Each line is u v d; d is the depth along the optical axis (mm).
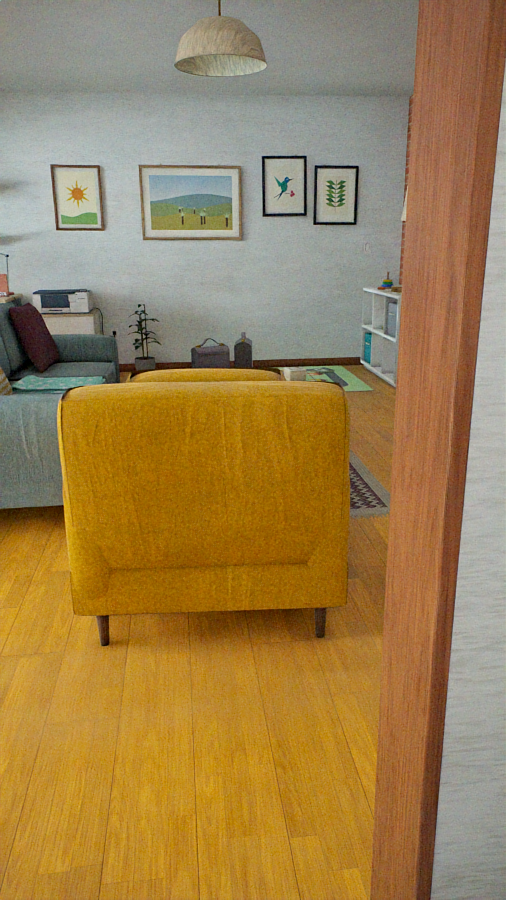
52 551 2762
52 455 2788
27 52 4579
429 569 612
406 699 696
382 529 2941
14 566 2639
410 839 705
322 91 5831
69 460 1846
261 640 2137
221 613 2292
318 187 6212
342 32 4177
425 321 594
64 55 4652
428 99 567
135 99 5833
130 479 1863
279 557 1986
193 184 6076
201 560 1976
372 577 2526
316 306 6551
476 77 479
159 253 6231
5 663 2036
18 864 1387
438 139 550
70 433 1815
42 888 1335
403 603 690
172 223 6153
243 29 3274
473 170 491
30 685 1934
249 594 2023
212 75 3662
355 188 6244
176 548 1951
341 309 6589
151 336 6447
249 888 1329
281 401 1818
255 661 2031
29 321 4065
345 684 1924
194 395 1817
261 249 6329
